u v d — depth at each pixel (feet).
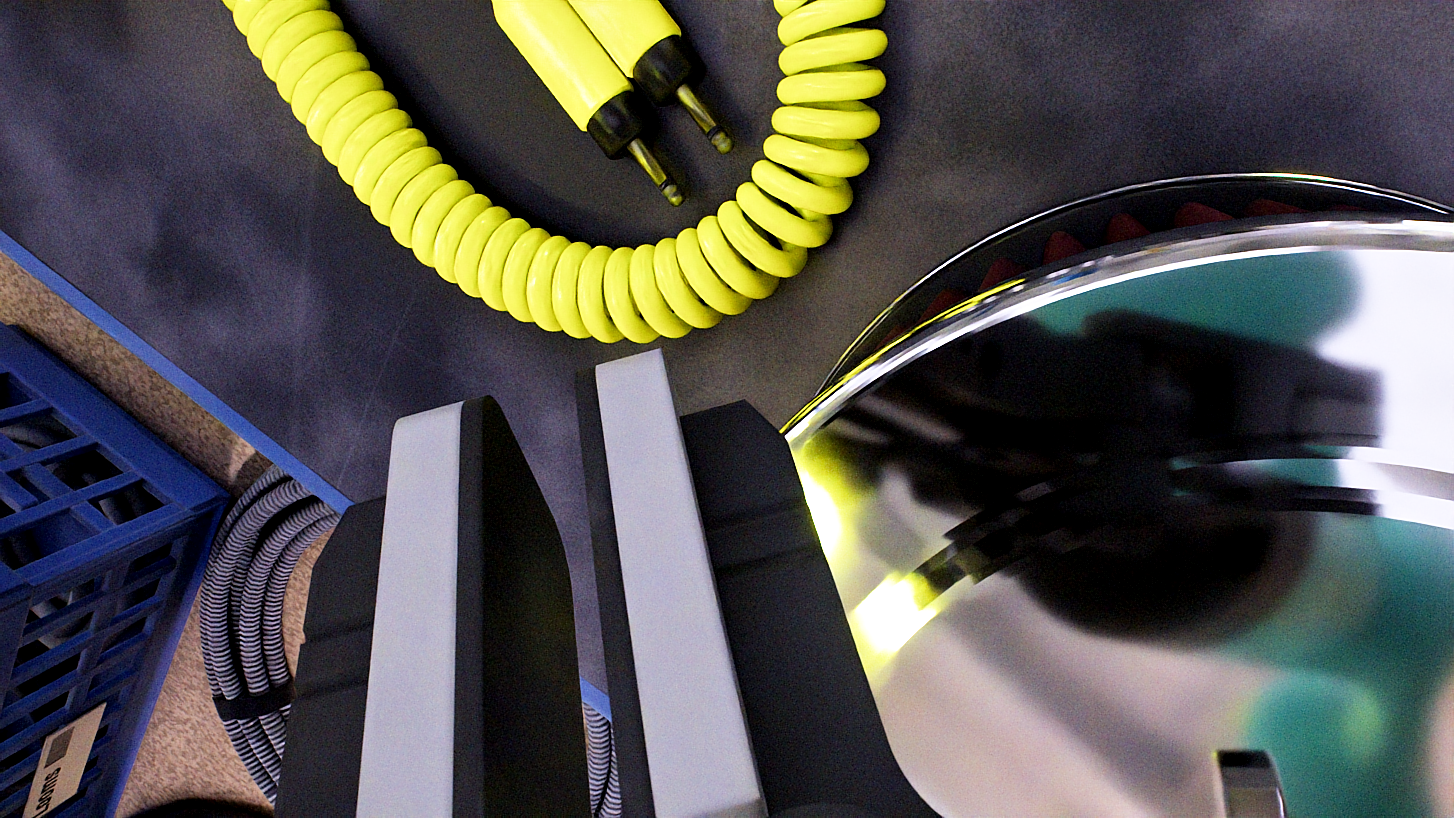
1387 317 0.291
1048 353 0.325
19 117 0.761
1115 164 0.531
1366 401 0.299
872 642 0.373
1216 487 0.319
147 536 2.224
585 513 0.699
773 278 0.578
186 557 2.422
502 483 0.224
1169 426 0.320
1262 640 0.327
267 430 0.770
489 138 0.641
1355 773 0.329
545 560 0.248
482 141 0.644
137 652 2.547
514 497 0.232
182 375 0.808
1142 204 0.506
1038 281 0.323
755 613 0.186
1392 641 0.314
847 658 0.176
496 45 0.622
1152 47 0.510
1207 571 0.326
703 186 0.606
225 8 0.676
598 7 0.552
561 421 0.684
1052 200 0.546
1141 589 0.335
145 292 0.770
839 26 0.556
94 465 2.468
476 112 0.639
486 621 0.182
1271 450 0.312
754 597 0.189
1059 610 0.346
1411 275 0.287
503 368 0.687
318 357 0.734
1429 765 0.321
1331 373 0.300
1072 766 0.361
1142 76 0.516
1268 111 0.502
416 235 0.608
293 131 0.686
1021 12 0.525
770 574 0.192
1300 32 0.488
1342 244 0.290
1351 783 0.331
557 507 0.705
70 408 2.406
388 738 0.165
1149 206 0.505
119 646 2.448
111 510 2.452
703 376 0.642
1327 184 0.500
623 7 0.549
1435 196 0.490
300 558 2.482
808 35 0.513
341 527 0.221
